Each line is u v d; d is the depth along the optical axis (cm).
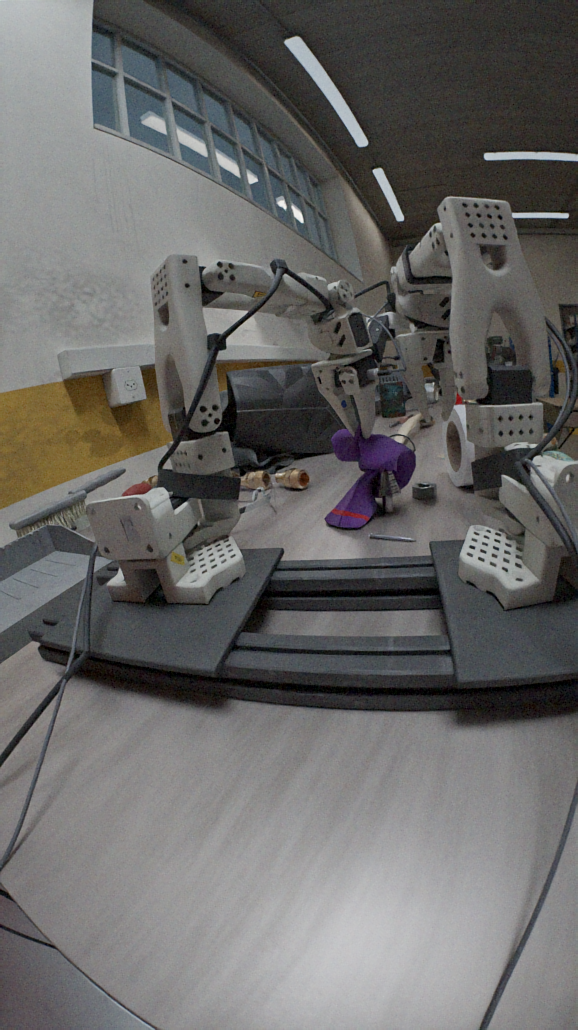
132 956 6.7
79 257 63.0
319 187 255.1
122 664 22.9
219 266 23.4
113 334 75.4
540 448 18.2
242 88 118.3
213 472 27.4
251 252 124.8
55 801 13.9
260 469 78.4
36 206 49.8
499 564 18.9
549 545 15.3
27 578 43.1
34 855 10.7
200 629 21.6
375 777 13.9
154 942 7.5
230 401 78.2
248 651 20.6
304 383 75.1
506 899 6.8
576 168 166.9
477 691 15.6
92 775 15.7
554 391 430.4
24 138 39.4
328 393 39.2
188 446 26.5
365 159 236.6
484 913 6.6
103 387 75.0
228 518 30.1
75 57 34.7
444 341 32.5
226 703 20.1
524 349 19.2
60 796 14.2
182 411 26.2
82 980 8.1
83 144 52.8
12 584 42.1
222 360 107.3
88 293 67.3
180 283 22.5
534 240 362.0
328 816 12.5
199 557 27.9
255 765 15.7
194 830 12.6
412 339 32.8
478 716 15.4
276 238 142.6
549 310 403.9
